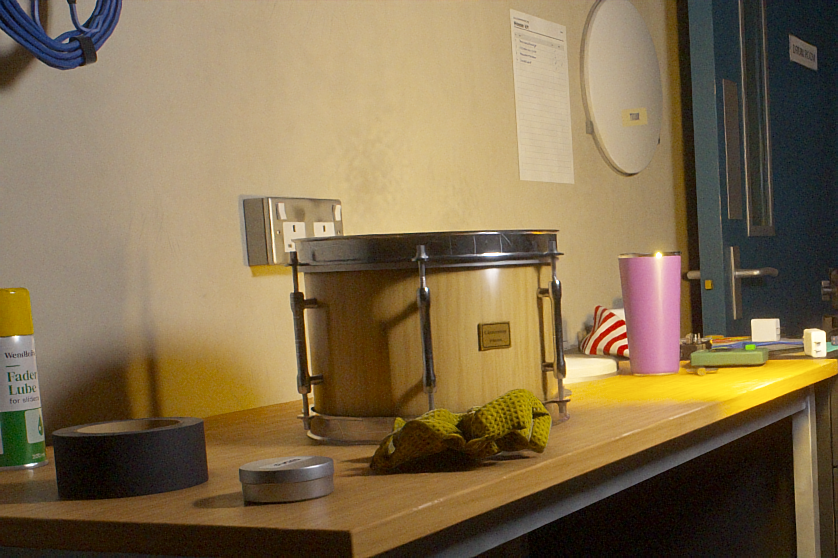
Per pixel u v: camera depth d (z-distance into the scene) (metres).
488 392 1.263
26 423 1.164
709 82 2.729
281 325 1.688
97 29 1.284
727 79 2.796
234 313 1.606
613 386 1.695
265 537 0.864
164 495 1.001
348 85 1.823
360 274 1.231
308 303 1.262
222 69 1.587
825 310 3.518
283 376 1.691
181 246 1.522
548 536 2.181
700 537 2.091
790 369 1.832
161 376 1.492
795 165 3.262
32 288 1.326
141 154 1.465
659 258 1.788
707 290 2.785
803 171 3.327
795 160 3.262
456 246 1.230
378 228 1.889
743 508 2.061
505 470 1.056
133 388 1.452
